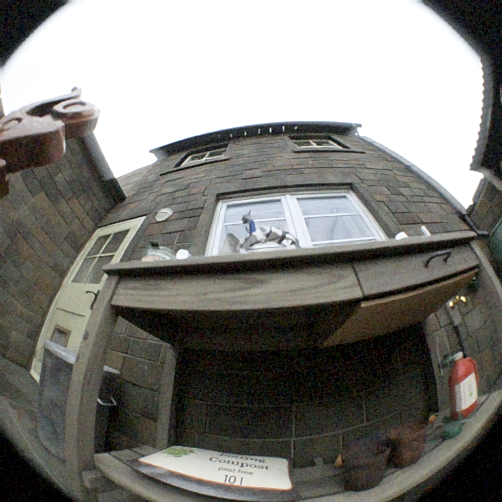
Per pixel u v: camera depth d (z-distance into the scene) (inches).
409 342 21.88
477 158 16.36
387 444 5.90
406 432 6.65
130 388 24.41
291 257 14.43
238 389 24.15
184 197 73.26
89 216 70.56
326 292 12.74
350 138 115.26
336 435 15.36
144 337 32.51
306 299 12.70
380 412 15.45
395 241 13.19
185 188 79.77
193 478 6.15
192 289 15.00
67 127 10.52
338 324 16.72
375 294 11.79
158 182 96.23
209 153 139.62
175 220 61.48
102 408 14.96
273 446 16.31
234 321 26.59
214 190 72.62
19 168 6.18
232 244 21.01
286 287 13.72
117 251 56.96
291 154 92.02
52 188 45.47
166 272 16.69
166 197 77.83
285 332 27.37
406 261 12.71
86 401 7.91
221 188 72.79
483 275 8.14
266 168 80.68
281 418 19.64
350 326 16.05
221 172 86.45
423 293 11.30
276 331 27.78
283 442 16.57
